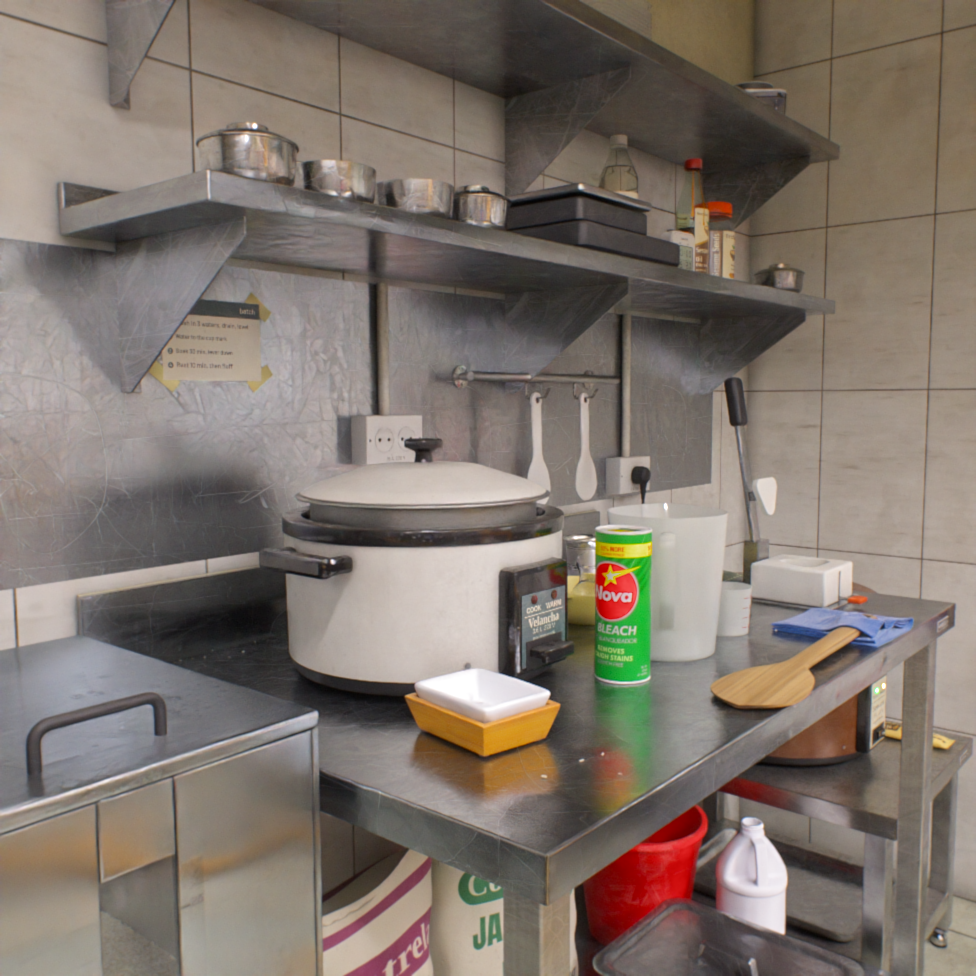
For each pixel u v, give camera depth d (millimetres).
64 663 962
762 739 973
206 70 1222
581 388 1910
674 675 1138
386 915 1146
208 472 1258
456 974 1332
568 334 1626
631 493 2080
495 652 1041
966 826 2227
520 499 1074
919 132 2182
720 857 1662
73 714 697
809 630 1323
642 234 1544
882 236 2251
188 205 923
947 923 2026
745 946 1448
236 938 764
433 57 1471
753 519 1605
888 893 1683
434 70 1529
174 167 1196
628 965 1400
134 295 1122
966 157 2123
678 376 2210
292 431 1360
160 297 1087
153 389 1190
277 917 794
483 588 1025
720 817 2375
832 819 1701
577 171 1858
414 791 804
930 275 2189
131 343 1134
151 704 746
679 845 1634
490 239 1213
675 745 908
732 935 1478
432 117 1542
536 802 781
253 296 1295
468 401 1649
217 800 742
